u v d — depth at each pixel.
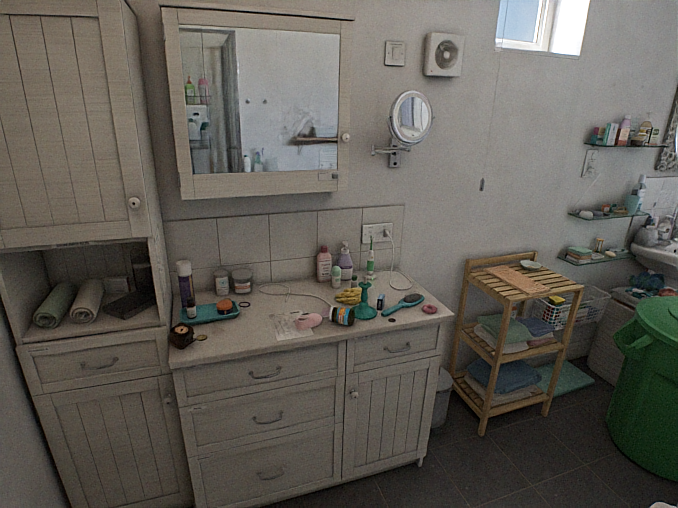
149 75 1.307
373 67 1.540
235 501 1.522
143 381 1.301
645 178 2.168
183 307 1.467
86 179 1.046
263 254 1.659
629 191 2.271
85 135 1.009
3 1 0.854
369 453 1.672
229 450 1.413
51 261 1.380
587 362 2.579
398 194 1.776
